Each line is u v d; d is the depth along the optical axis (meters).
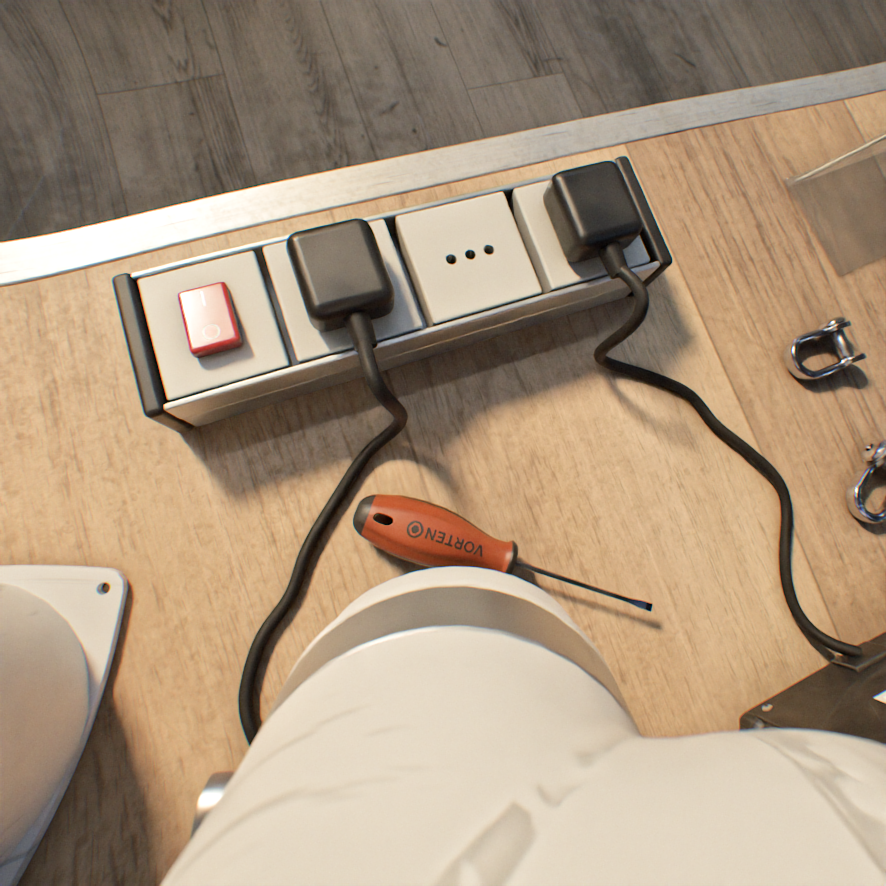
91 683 0.240
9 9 1.162
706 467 0.324
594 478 0.310
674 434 0.325
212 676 0.254
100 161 1.122
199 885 0.059
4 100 1.116
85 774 0.239
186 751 0.245
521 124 1.330
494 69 1.353
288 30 1.274
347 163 1.223
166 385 0.238
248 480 0.277
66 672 0.229
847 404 0.352
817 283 0.369
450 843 0.056
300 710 0.088
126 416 0.273
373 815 0.060
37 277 0.280
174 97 1.184
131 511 0.263
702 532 0.314
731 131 0.386
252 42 1.249
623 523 0.307
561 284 0.284
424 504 0.270
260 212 0.309
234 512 0.272
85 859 0.235
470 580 0.125
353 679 0.090
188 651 0.254
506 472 0.301
